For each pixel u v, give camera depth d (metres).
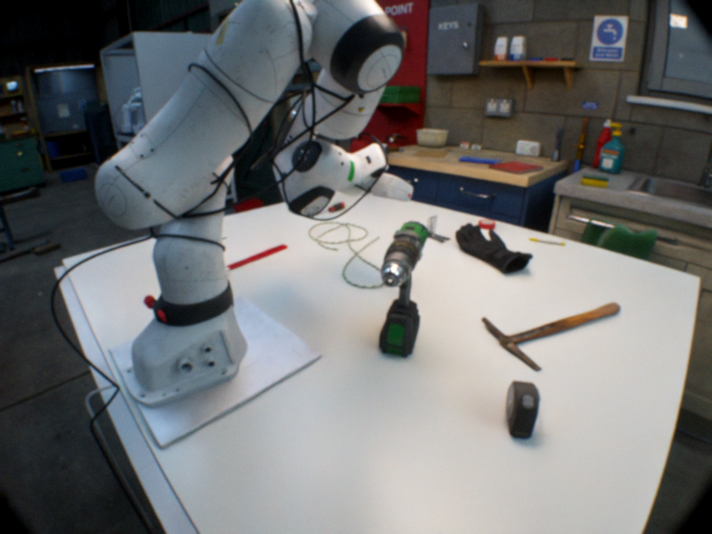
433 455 0.496
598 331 0.745
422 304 0.856
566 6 1.585
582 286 0.924
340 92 0.572
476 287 0.928
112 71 3.685
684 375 0.606
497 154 1.948
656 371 0.623
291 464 0.485
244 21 0.393
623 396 0.575
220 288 0.608
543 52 1.734
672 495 1.074
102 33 7.197
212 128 0.452
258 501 0.435
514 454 0.491
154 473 0.467
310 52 0.480
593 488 0.433
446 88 2.171
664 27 1.374
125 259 1.102
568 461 0.474
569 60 1.580
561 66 1.624
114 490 1.164
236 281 0.967
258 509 0.426
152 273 1.013
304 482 0.461
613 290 0.902
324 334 0.753
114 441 1.354
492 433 0.526
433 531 0.400
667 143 1.483
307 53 0.476
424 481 0.460
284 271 1.019
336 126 0.621
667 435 0.493
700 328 1.153
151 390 0.575
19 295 2.391
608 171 1.539
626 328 0.751
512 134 1.984
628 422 0.525
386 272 0.549
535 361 0.668
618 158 1.494
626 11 1.416
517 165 1.597
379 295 0.895
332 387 0.618
